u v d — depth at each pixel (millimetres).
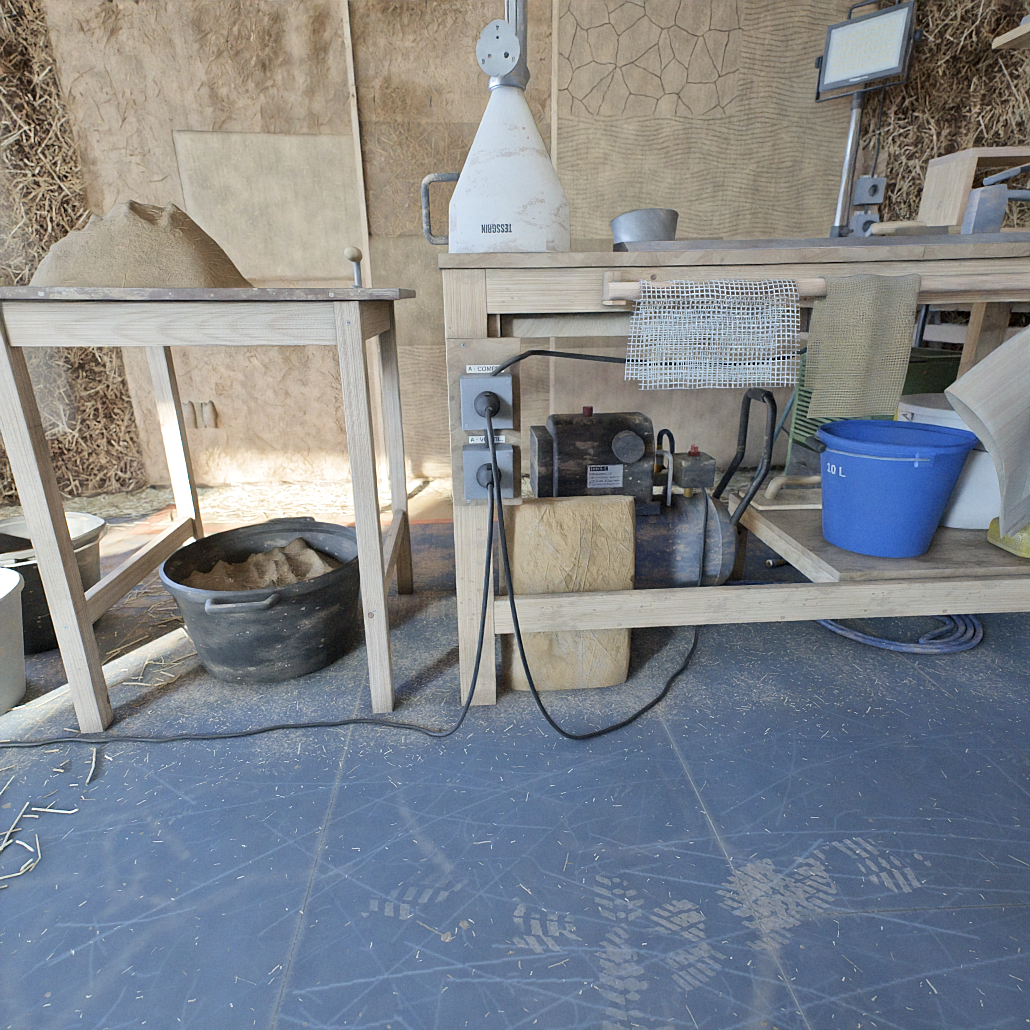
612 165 2408
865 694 1346
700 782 1108
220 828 1029
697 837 999
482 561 1218
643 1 2263
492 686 1306
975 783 1110
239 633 1330
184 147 2291
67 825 1045
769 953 830
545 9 2265
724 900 899
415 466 2708
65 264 1054
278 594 1284
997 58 2481
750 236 2524
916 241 1109
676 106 2369
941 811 1051
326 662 1453
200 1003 784
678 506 1529
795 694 1346
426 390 2609
